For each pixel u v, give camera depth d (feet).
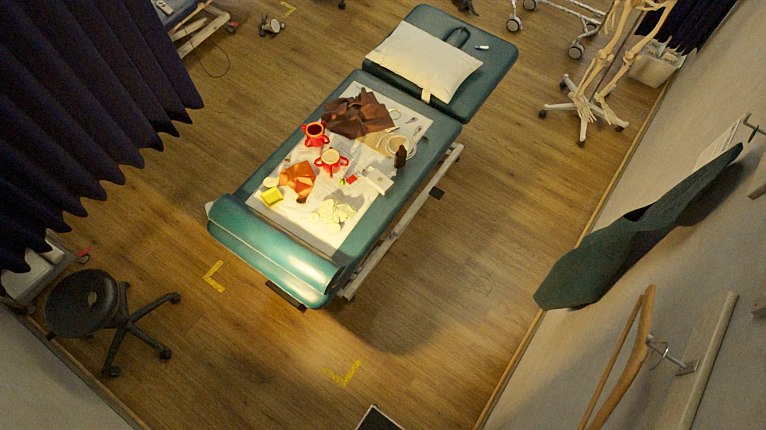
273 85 11.276
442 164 10.235
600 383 3.147
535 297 6.650
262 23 11.984
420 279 9.031
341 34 12.059
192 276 9.065
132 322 8.275
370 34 12.057
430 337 8.524
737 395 2.084
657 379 2.889
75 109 7.168
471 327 8.606
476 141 10.515
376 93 8.111
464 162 10.258
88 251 9.069
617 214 7.554
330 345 8.461
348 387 8.133
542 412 4.853
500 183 10.012
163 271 9.113
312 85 11.274
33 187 7.344
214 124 10.743
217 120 10.795
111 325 8.212
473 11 12.110
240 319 8.680
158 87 8.125
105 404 7.640
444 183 10.014
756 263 2.599
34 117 6.787
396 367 8.285
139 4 6.924
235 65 11.573
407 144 7.613
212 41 11.929
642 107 10.952
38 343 7.998
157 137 8.500
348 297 8.432
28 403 5.693
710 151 4.714
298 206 7.091
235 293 8.908
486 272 9.094
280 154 7.542
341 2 12.341
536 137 10.563
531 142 10.500
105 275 7.198
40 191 7.438
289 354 8.390
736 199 3.388
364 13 12.414
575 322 5.849
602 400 3.521
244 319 8.680
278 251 6.513
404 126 7.781
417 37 8.234
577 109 10.379
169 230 9.516
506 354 8.384
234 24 11.820
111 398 8.012
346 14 12.398
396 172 7.378
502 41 8.686
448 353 8.394
